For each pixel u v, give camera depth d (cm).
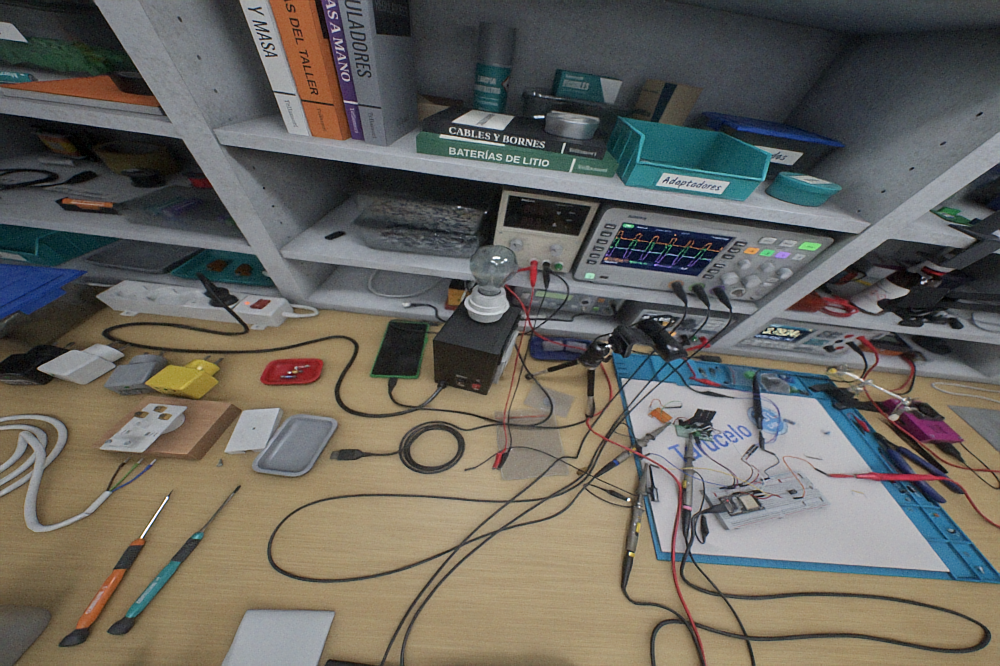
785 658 32.2
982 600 38.3
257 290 60.2
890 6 31.4
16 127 61.7
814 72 51.9
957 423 60.0
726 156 44.5
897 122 39.9
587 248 47.7
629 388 55.4
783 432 52.5
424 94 55.7
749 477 45.7
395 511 37.5
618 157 42.9
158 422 37.2
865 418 58.0
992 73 32.4
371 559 33.9
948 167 34.3
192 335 52.9
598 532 38.6
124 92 38.3
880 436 53.7
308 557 33.4
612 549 37.4
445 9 48.2
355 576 32.7
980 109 32.8
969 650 34.3
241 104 38.4
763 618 34.4
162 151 62.6
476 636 30.6
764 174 37.7
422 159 36.9
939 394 65.6
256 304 54.4
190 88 32.4
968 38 34.8
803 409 56.9
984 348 70.0
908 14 33.0
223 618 29.4
